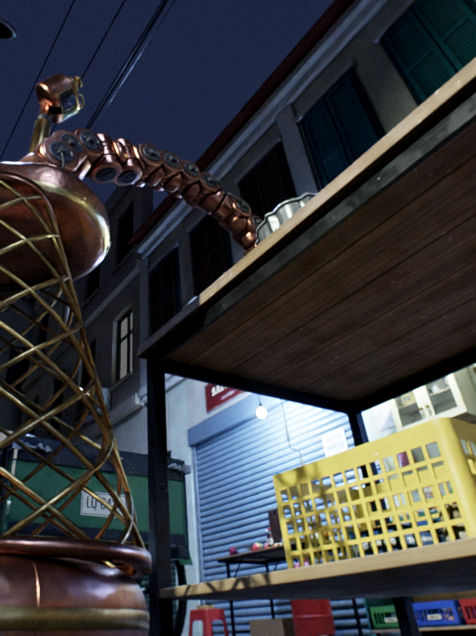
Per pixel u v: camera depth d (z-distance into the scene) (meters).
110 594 0.563
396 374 1.510
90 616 0.521
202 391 7.363
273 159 7.460
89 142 1.264
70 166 1.149
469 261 1.055
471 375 4.061
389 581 0.806
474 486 0.852
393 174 0.806
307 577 0.712
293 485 1.160
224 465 6.530
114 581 0.588
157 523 1.083
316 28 6.923
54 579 0.521
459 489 0.854
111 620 0.543
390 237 0.985
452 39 5.165
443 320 1.255
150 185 1.455
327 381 1.535
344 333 1.293
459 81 0.719
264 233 1.122
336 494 1.056
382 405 4.701
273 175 7.342
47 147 1.136
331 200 0.898
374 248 1.012
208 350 1.348
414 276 1.095
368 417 4.797
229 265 7.677
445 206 0.916
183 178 1.459
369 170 0.841
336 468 1.077
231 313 1.199
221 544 6.109
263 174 7.558
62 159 1.131
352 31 6.678
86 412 0.986
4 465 1.917
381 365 1.455
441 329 1.292
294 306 1.181
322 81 7.095
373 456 1.012
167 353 1.274
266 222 1.122
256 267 1.054
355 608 4.107
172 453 7.539
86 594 0.534
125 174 1.360
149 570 0.684
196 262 8.535
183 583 2.144
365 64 6.391
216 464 6.696
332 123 6.492
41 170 1.032
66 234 1.072
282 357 1.393
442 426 0.916
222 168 8.702
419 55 5.534
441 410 4.179
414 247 1.012
